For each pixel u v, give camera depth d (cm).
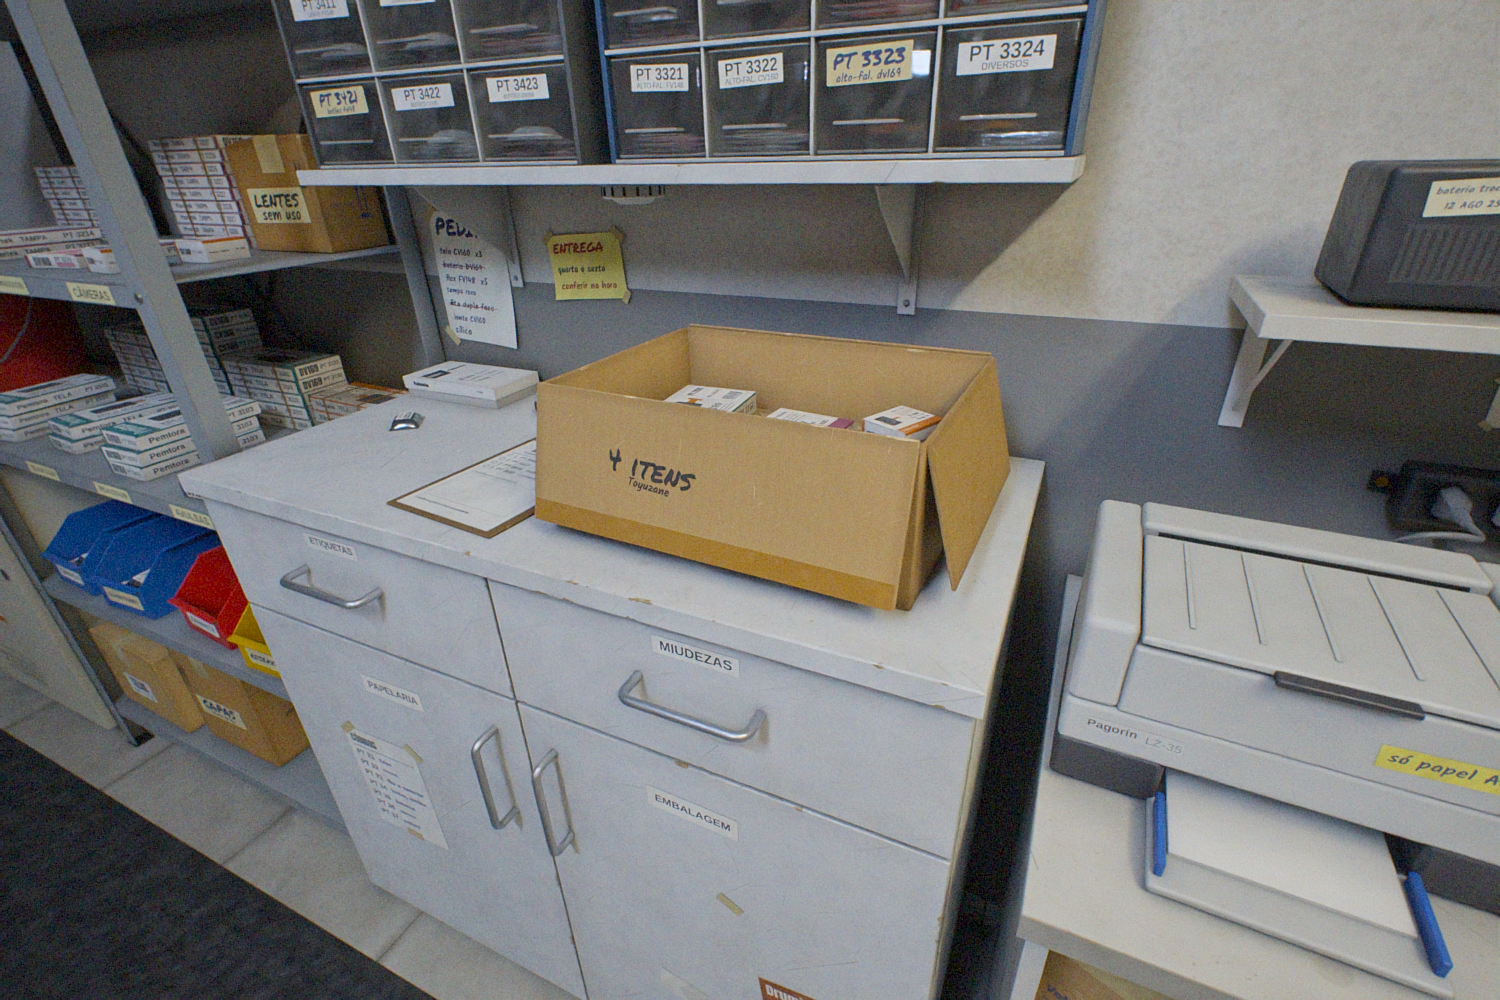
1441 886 49.6
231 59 113.7
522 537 70.6
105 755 164.6
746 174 66.6
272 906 130.1
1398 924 47.3
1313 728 49.0
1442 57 57.2
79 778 158.5
